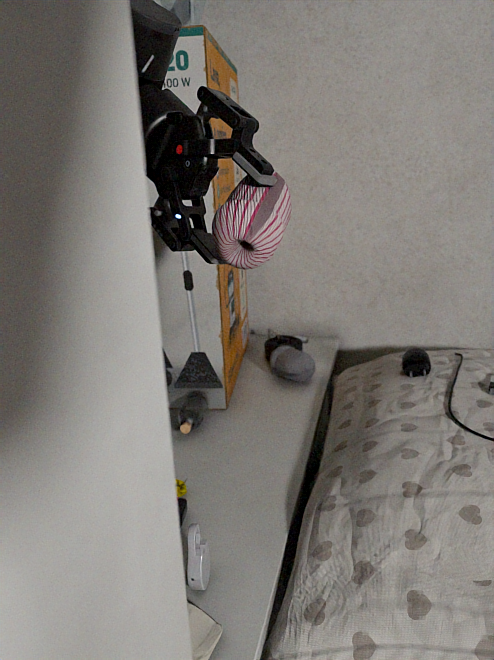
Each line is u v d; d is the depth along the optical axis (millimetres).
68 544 164
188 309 847
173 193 483
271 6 1068
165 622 244
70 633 167
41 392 148
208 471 718
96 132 172
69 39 155
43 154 146
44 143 146
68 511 163
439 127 1063
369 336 1228
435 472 567
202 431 827
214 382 882
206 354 868
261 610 491
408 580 475
